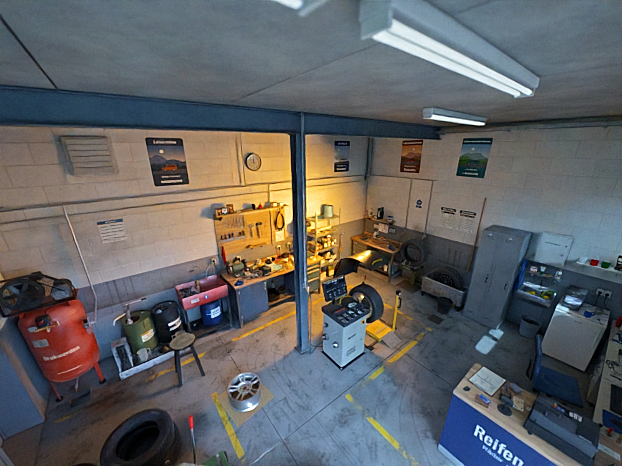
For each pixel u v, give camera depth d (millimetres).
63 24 841
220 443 2800
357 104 2456
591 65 1293
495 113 3088
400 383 3513
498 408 2216
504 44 1043
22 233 3026
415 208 5791
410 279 6056
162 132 3635
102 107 1909
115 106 1953
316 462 2622
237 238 4804
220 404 3238
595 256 3656
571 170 3661
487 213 4656
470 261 5061
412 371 3701
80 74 1391
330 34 954
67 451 2712
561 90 1857
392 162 5999
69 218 3259
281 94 1988
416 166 5546
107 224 3523
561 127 3509
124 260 3771
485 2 747
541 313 4328
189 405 3225
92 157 3206
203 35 949
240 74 1450
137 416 2684
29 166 2914
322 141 5447
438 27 800
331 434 2885
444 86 1757
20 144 2825
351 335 3687
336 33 946
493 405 2249
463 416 2383
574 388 2880
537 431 1989
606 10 773
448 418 2523
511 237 4012
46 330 2861
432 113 2651
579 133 3514
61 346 3044
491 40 1005
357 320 3682
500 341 4254
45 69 1292
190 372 3712
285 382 3545
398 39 810
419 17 735
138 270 3924
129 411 3147
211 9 773
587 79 1555
